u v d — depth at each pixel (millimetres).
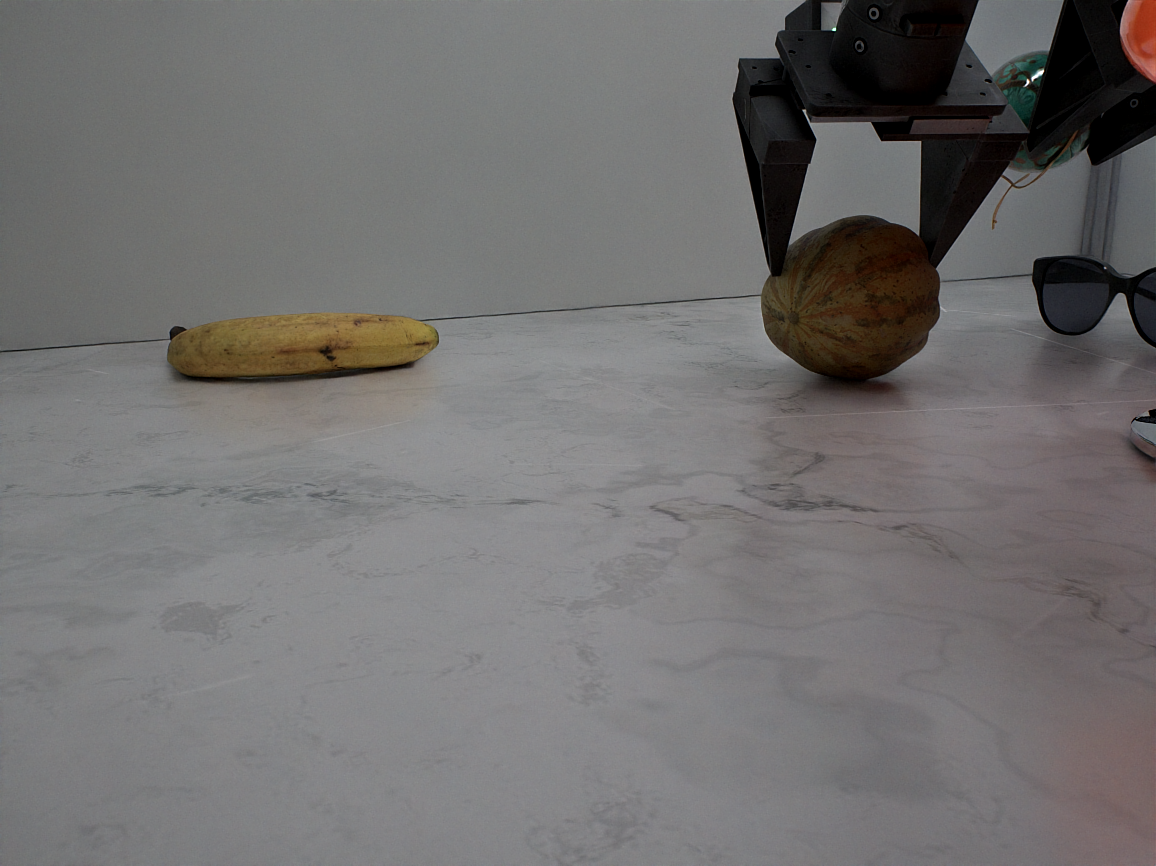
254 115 776
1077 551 377
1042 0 1065
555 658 300
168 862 216
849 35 550
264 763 250
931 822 228
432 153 837
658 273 946
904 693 281
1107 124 720
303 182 801
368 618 326
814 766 248
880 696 279
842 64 560
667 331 812
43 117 720
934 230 627
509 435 527
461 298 873
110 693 282
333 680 288
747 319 865
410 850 219
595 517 412
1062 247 1150
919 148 1040
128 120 742
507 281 887
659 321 857
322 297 825
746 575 357
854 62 553
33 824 228
